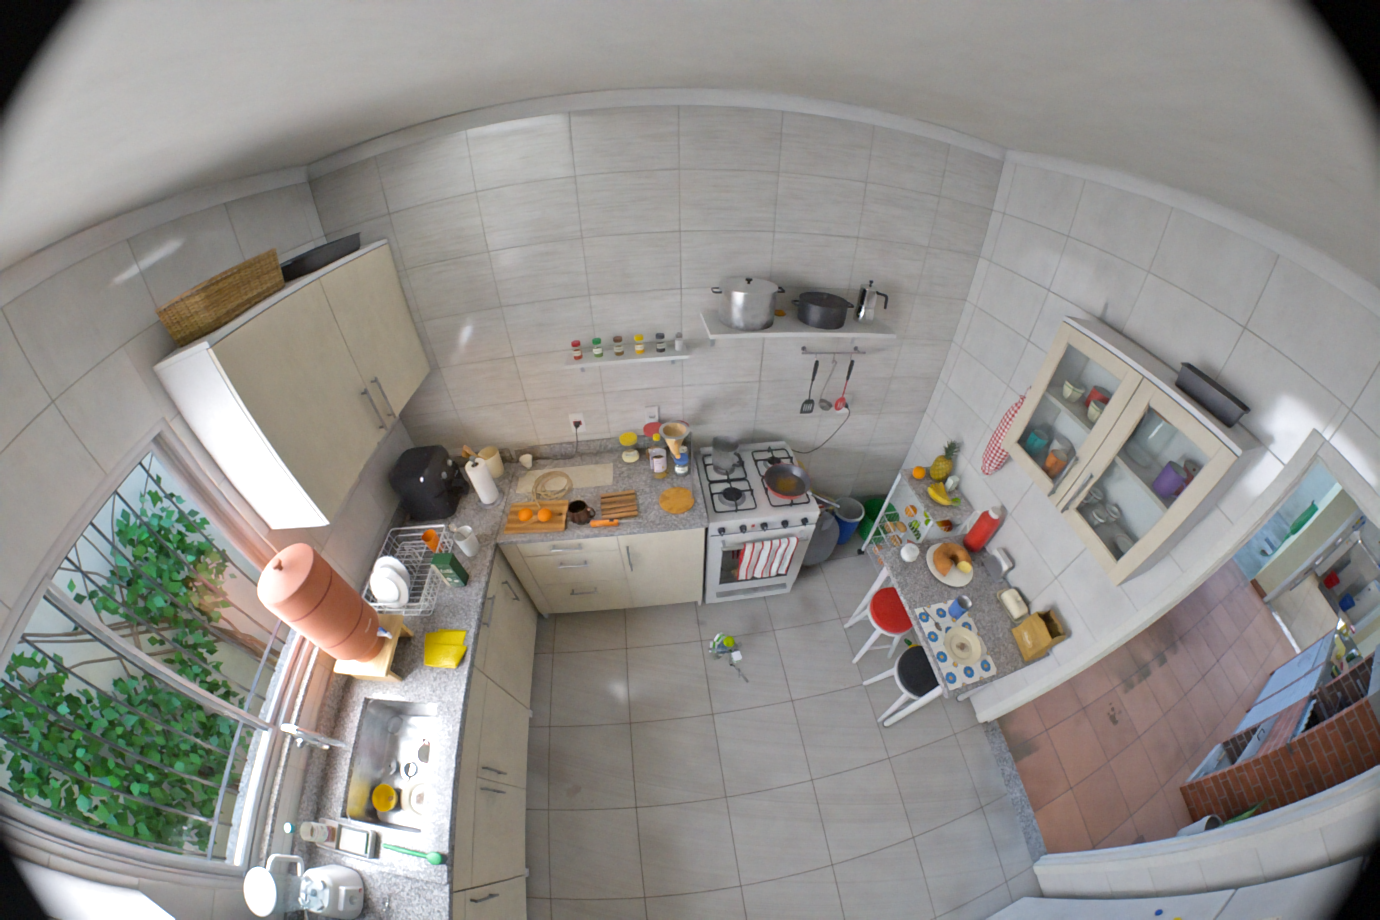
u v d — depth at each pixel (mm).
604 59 677
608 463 2108
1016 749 1614
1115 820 1125
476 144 1097
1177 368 759
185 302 495
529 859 1363
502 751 1426
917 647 1743
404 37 329
